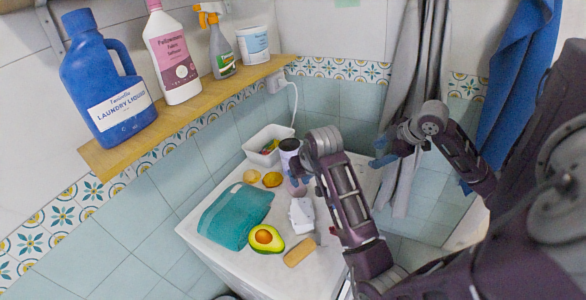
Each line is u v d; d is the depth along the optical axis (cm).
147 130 41.6
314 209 66.2
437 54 62.3
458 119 79.0
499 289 11.8
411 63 64.4
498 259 12.4
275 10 91.7
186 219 67.0
